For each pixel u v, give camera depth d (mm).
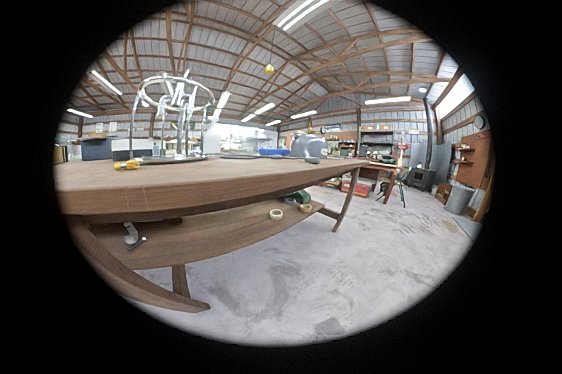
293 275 376
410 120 1795
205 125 4681
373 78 1785
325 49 1353
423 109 1301
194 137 4186
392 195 1460
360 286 199
